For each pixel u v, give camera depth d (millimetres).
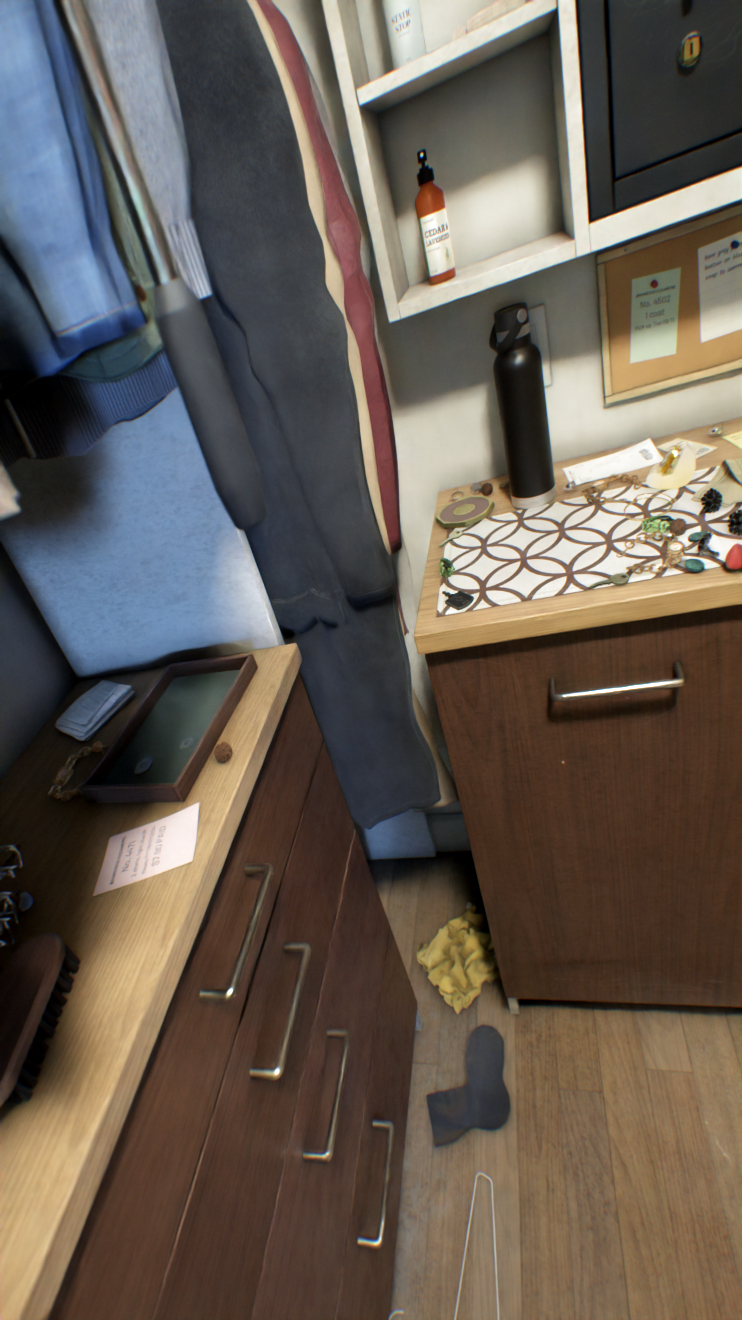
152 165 460
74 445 604
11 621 901
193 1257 521
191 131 615
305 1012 773
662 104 715
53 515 835
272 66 590
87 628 929
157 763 732
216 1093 577
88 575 876
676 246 896
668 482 882
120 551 842
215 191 636
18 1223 395
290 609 884
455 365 1052
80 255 378
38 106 339
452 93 868
